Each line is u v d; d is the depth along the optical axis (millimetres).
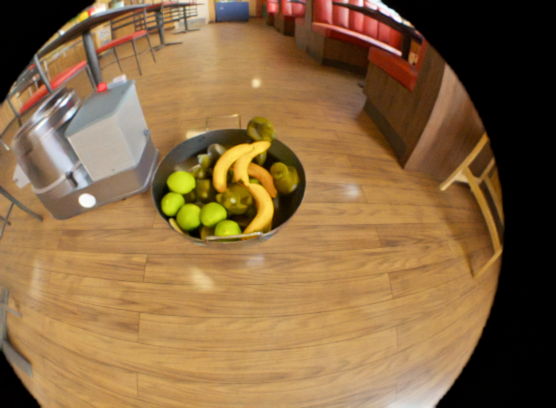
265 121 577
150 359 438
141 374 415
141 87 1244
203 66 1381
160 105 1034
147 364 431
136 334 470
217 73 1262
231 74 1238
